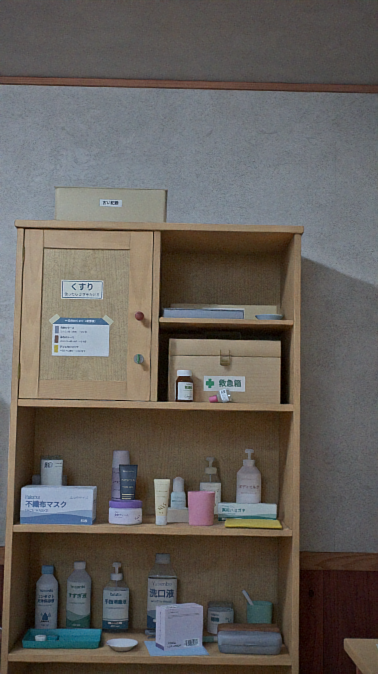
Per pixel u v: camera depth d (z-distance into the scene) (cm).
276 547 260.2
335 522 263.7
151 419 263.2
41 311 235.3
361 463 265.5
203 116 275.2
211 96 275.9
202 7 226.7
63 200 240.2
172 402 232.9
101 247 236.7
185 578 258.9
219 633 233.0
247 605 252.2
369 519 263.9
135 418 263.2
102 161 273.3
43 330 234.8
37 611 250.5
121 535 259.8
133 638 244.8
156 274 236.2
